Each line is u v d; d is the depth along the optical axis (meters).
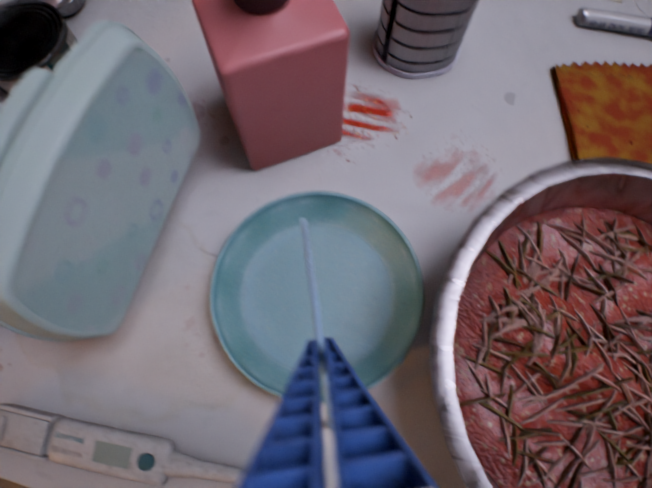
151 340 0.315
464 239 0.250
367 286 0.325
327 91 0.287
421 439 0.300
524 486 0.244
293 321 0.316
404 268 0.319
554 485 0.242
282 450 0.107
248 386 0.308
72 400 0.302
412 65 0.368
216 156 0.358
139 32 0.394
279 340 0.312
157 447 0.280
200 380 0.308
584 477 0.244
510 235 0.290
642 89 0.380
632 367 0.257
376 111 0.372
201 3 0.247
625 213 0.297
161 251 0.335
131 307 0.322
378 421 0.117
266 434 0.113
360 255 0.331
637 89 0.380
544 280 0.279
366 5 0.406
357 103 0.375
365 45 0.393
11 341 0.312
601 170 0.264
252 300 0.320
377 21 0.401
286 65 0.247
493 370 0.263
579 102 0.373
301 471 0.094
